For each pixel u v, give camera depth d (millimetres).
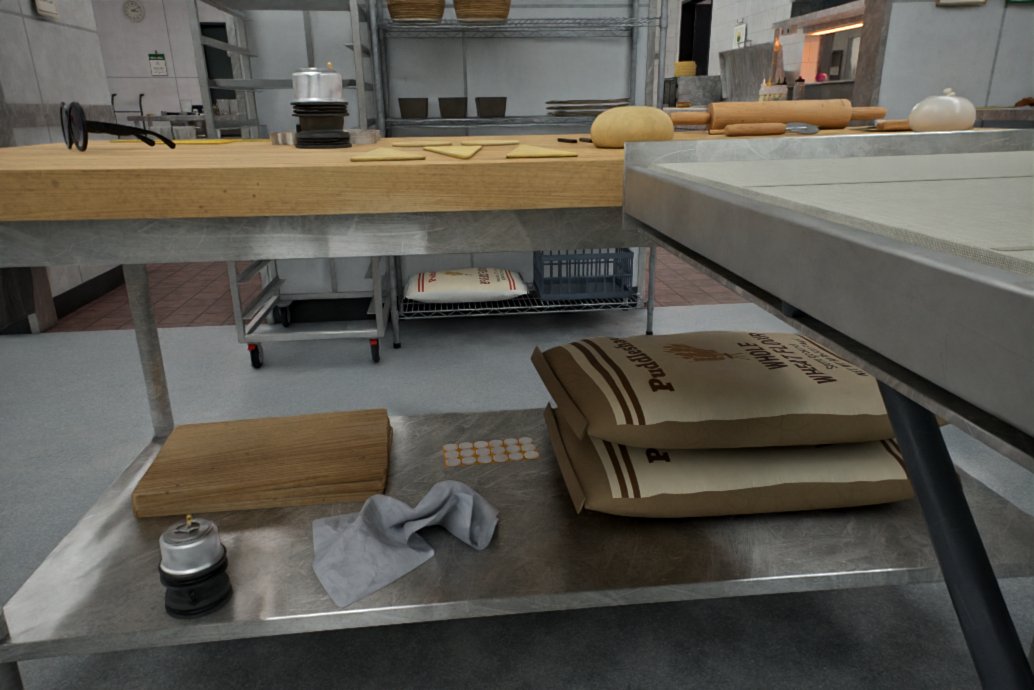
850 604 1473
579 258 3099
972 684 1277
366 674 1309
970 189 506
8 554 1692
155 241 878
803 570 1135
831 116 1534
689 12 8702
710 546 1197
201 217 830
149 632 1033
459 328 3329
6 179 798
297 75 1144
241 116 3152
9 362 2970
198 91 10173
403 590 1100
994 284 276
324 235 897
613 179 865
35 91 3491
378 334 2805
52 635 1028
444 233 911
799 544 1201
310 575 1140
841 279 379
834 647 1359
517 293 3103
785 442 1207
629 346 1397
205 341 3198
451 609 1075
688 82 7343
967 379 292
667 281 4148
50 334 3331
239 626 1045
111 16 9796
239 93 3123
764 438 1191
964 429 321
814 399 1217
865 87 3457
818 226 402
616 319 3430
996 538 1216
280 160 919
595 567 1147
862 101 3485
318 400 2531
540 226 921
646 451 1275
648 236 793
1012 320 268
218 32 10067
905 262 327
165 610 1070
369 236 903
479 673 1305
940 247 337
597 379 1273
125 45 9915
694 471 1236
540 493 1366
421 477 1433
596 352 1377
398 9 2802
